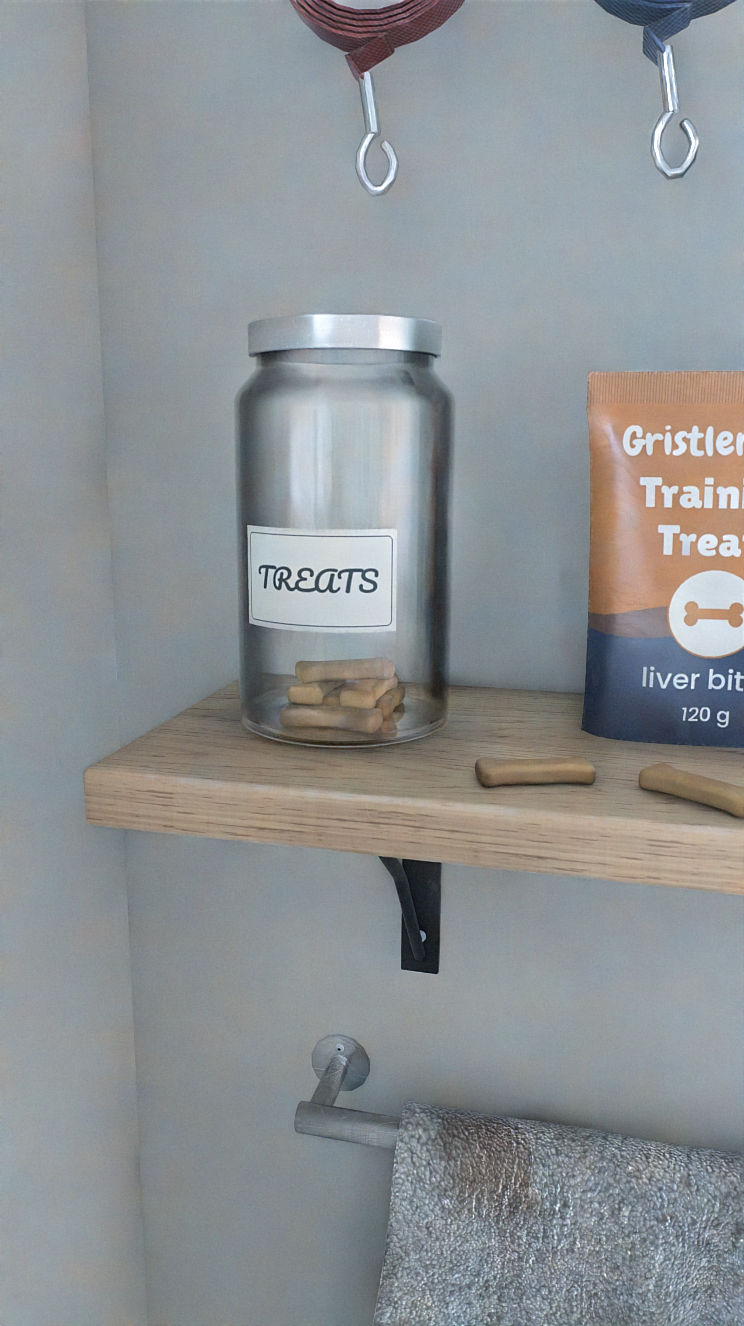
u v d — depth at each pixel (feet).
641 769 1.331
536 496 1.815
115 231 1.912
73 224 1.846
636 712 1.533
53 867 1.905
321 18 1.588
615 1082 2.006
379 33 1.569
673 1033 1.955
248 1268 2.330
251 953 2.158
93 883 2.058
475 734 1.583
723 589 1.477
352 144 1.772
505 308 1.763
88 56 1.858
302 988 2.143
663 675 1.505
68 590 1.901
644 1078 1.989
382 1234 2.218
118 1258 2.267
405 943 2.042
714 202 1.648
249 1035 2.201
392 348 1.397
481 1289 1.899
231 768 1.411
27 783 1.803
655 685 1.512
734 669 1.492
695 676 1.503
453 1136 1.852
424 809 1.287
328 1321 2.303
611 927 1.943
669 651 1.499
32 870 1.835
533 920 1.980
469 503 1.847
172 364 1.937
